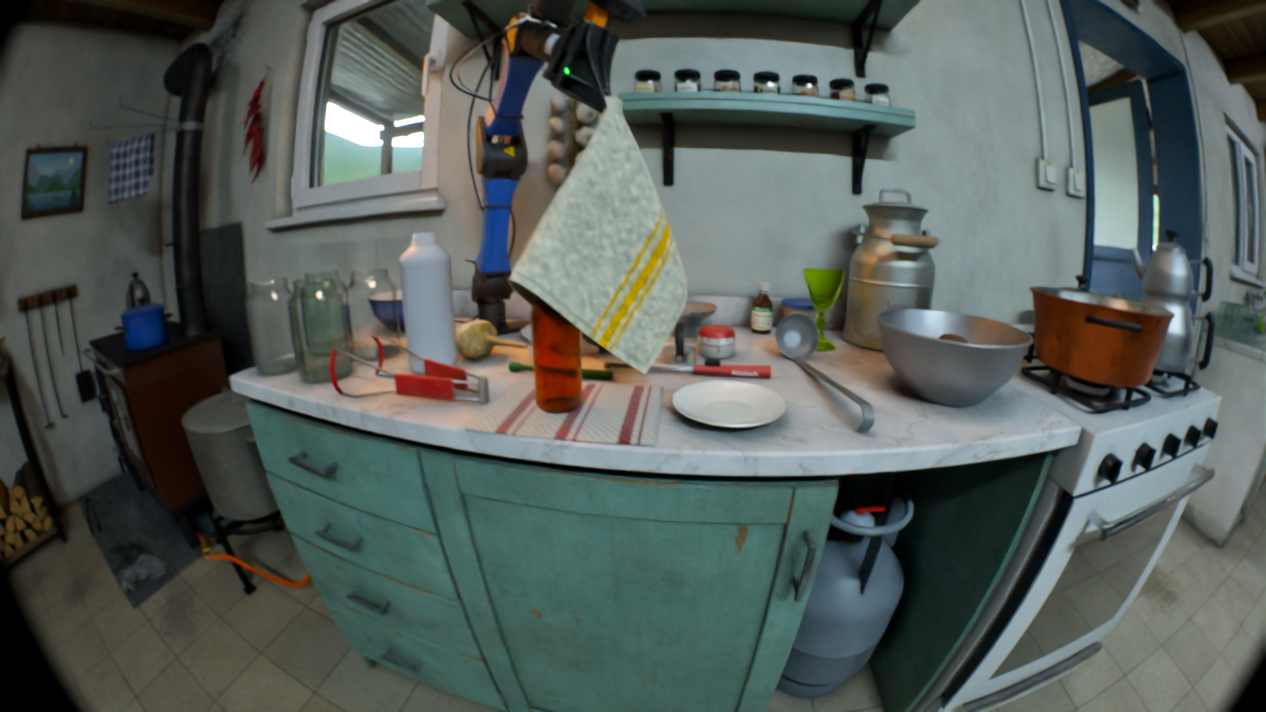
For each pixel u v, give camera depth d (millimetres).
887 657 693
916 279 708
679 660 507
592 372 615
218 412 758
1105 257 1369
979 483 557
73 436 540
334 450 496
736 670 503
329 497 520
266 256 1136
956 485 628
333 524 533
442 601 530
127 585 370
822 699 687
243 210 1120
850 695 680
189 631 442
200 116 859
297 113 1102
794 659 676
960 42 796
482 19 833
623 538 467
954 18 783
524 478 458
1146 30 593
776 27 859
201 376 964
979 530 525
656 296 516
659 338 530
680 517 445
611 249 489
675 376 636
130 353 660
